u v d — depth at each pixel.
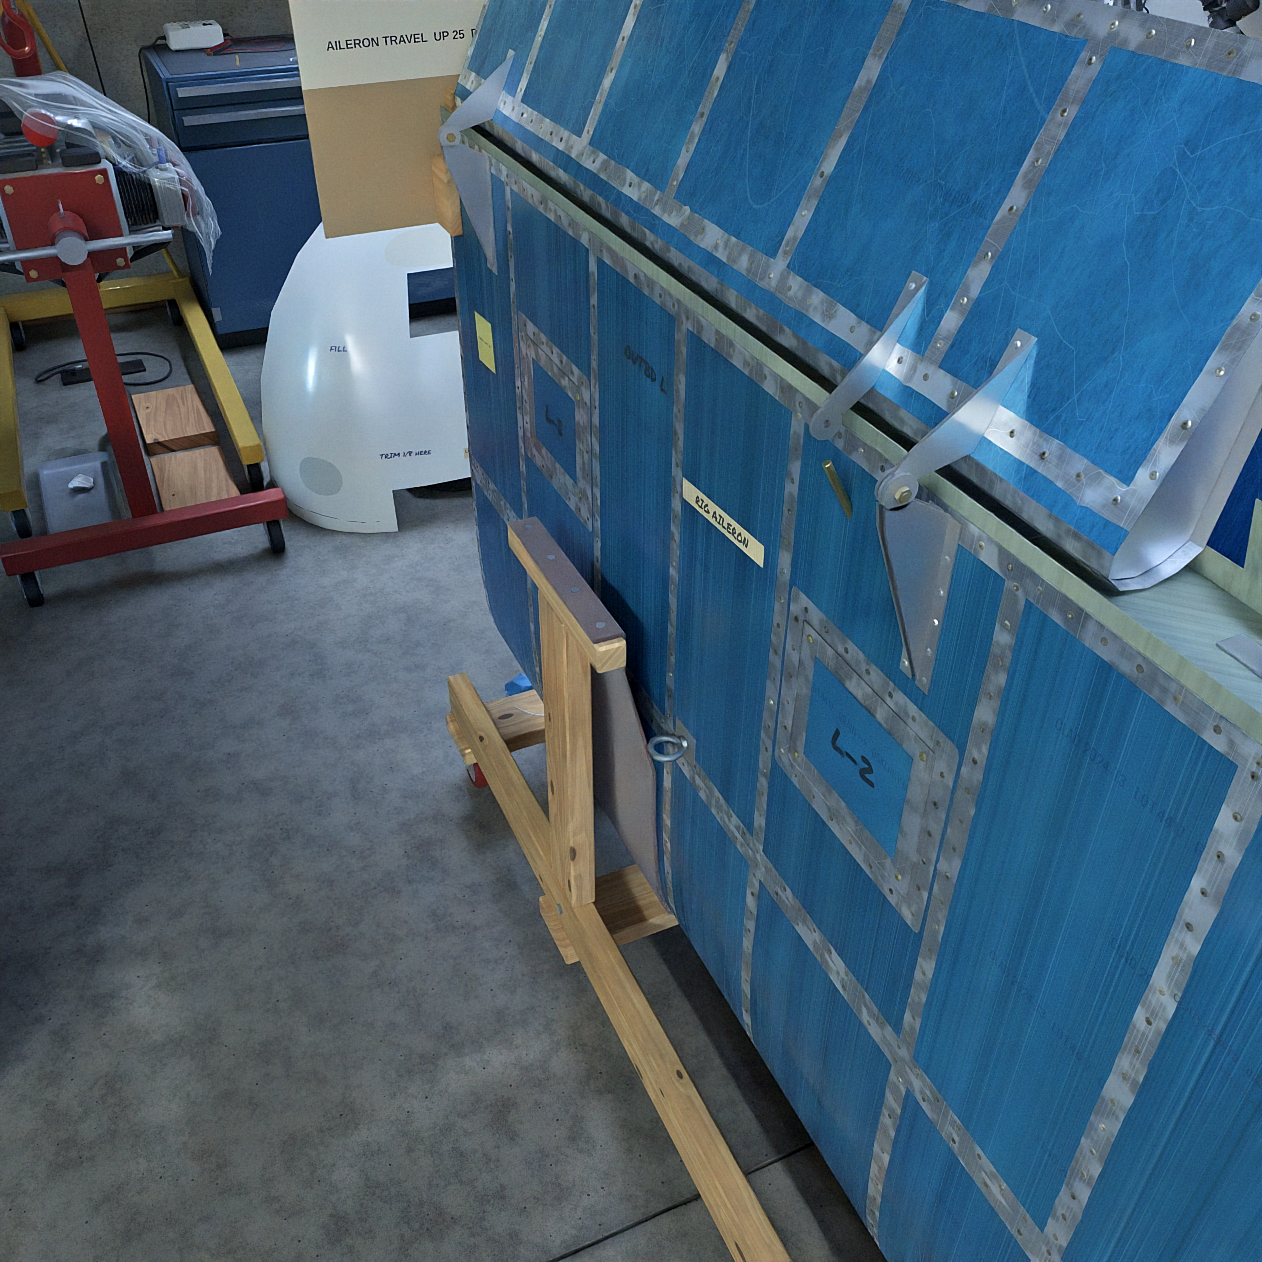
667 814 1.566
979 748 0.885
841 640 1.033
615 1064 1.892
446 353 3.042
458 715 2.248
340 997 1.991
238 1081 1.866
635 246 1.283
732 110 1.114
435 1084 1.863
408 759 2.458
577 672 1.543
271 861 2.233
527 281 1.553
